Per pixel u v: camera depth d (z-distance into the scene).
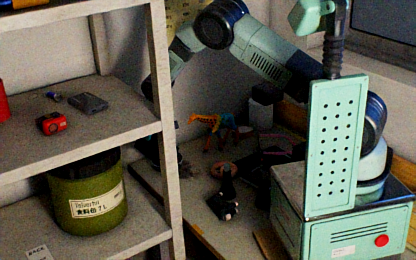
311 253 1.075
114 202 1.369
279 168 1.190
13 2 0.955
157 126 1.227
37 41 1.404
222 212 1.399
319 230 1.050
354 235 1.081
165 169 1.296
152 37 1.132
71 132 1.196
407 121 1.458
